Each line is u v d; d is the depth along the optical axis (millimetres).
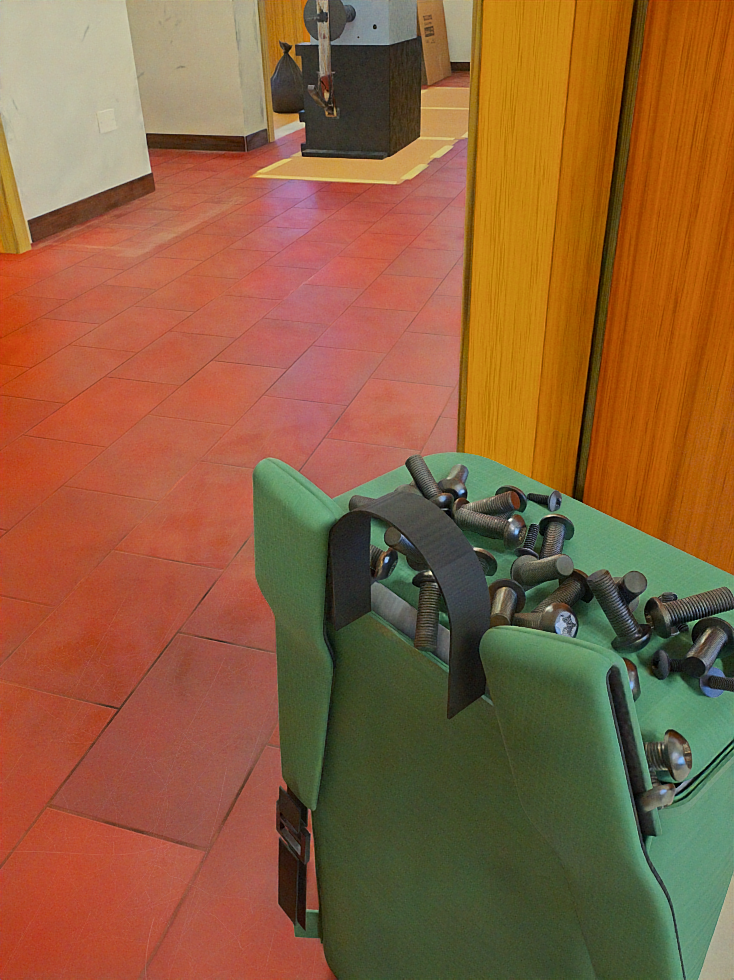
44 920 819
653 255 728
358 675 507
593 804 337
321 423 1718
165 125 4483
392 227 3040
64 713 1050
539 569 433
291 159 4198
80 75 3080
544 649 333
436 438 1652
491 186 774
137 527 1404
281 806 645
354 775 564
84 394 1861
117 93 3305
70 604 1234
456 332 2138
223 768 972
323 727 550
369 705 511
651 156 689
